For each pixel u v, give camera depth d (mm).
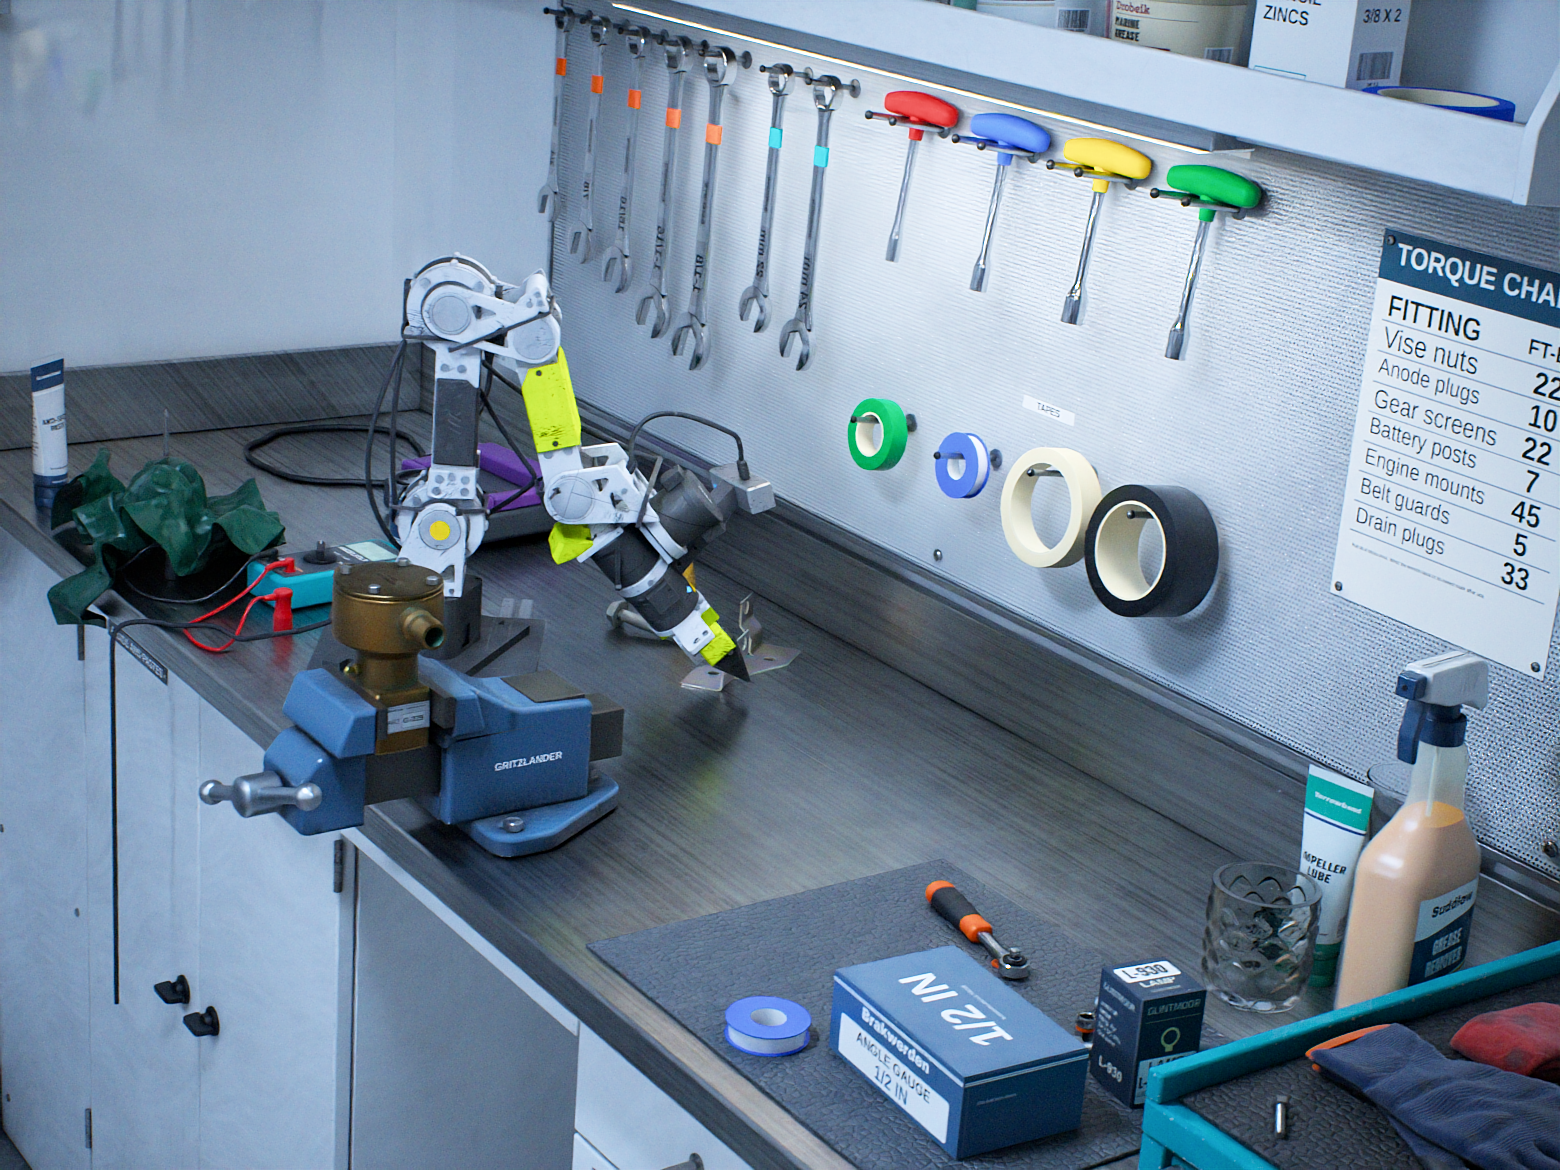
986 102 2281
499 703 2037
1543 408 1822
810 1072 1746
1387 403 1941
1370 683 2019
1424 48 1894
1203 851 2150
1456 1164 1518
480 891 1978
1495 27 1839
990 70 1989
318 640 2368
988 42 1986
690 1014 1810
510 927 1934
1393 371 1932
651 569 2335
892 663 2511
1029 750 2335
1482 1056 1646
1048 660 2314
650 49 2672
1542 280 1809
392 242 3209
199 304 3086
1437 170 1641
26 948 3094
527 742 2063
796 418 2589
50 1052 3067
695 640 2315
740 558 2712
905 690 2457
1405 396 1925
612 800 2132
